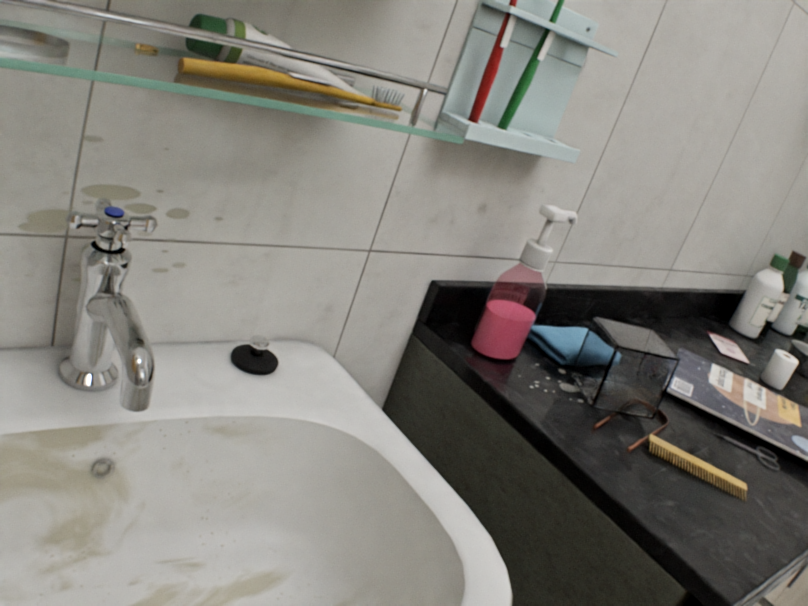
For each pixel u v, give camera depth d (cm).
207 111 54.7
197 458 58.1
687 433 78.3
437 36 63.2
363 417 63.7
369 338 79.3
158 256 58.9
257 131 58.2
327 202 66.2
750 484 72.1
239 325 67.9
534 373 79.0
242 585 59.0
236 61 48.3
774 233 128.7
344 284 72.9
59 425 49.2
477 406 74.6
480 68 67.4
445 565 53.1
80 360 53.0
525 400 72.5
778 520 67.0
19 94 45.6
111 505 54.9
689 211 105.2
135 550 56.9
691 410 84.5
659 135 90.6
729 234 117.3
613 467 66.2
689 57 85.8
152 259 58.8
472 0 63.1
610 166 88.0
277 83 46.7
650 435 72.8
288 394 62.9
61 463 50.5
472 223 79.0
